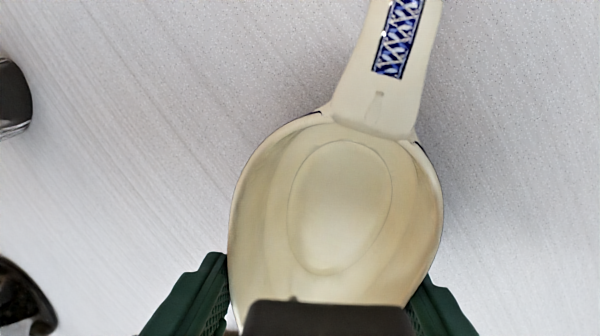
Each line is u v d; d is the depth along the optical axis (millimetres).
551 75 144
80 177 246
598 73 137
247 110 191
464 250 196
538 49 141
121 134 219
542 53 141
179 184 224
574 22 131
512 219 180
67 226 278
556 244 179
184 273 132
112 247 271
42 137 240
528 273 192
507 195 175
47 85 218
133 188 236
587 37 132
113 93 207
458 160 174
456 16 146
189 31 178
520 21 138
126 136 218
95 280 302
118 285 294
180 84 193
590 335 200
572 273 184
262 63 177
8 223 310
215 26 174
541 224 177
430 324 108
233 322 272
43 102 225
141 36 186
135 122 212
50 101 223
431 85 162
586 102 144
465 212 185
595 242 172
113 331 337
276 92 182
